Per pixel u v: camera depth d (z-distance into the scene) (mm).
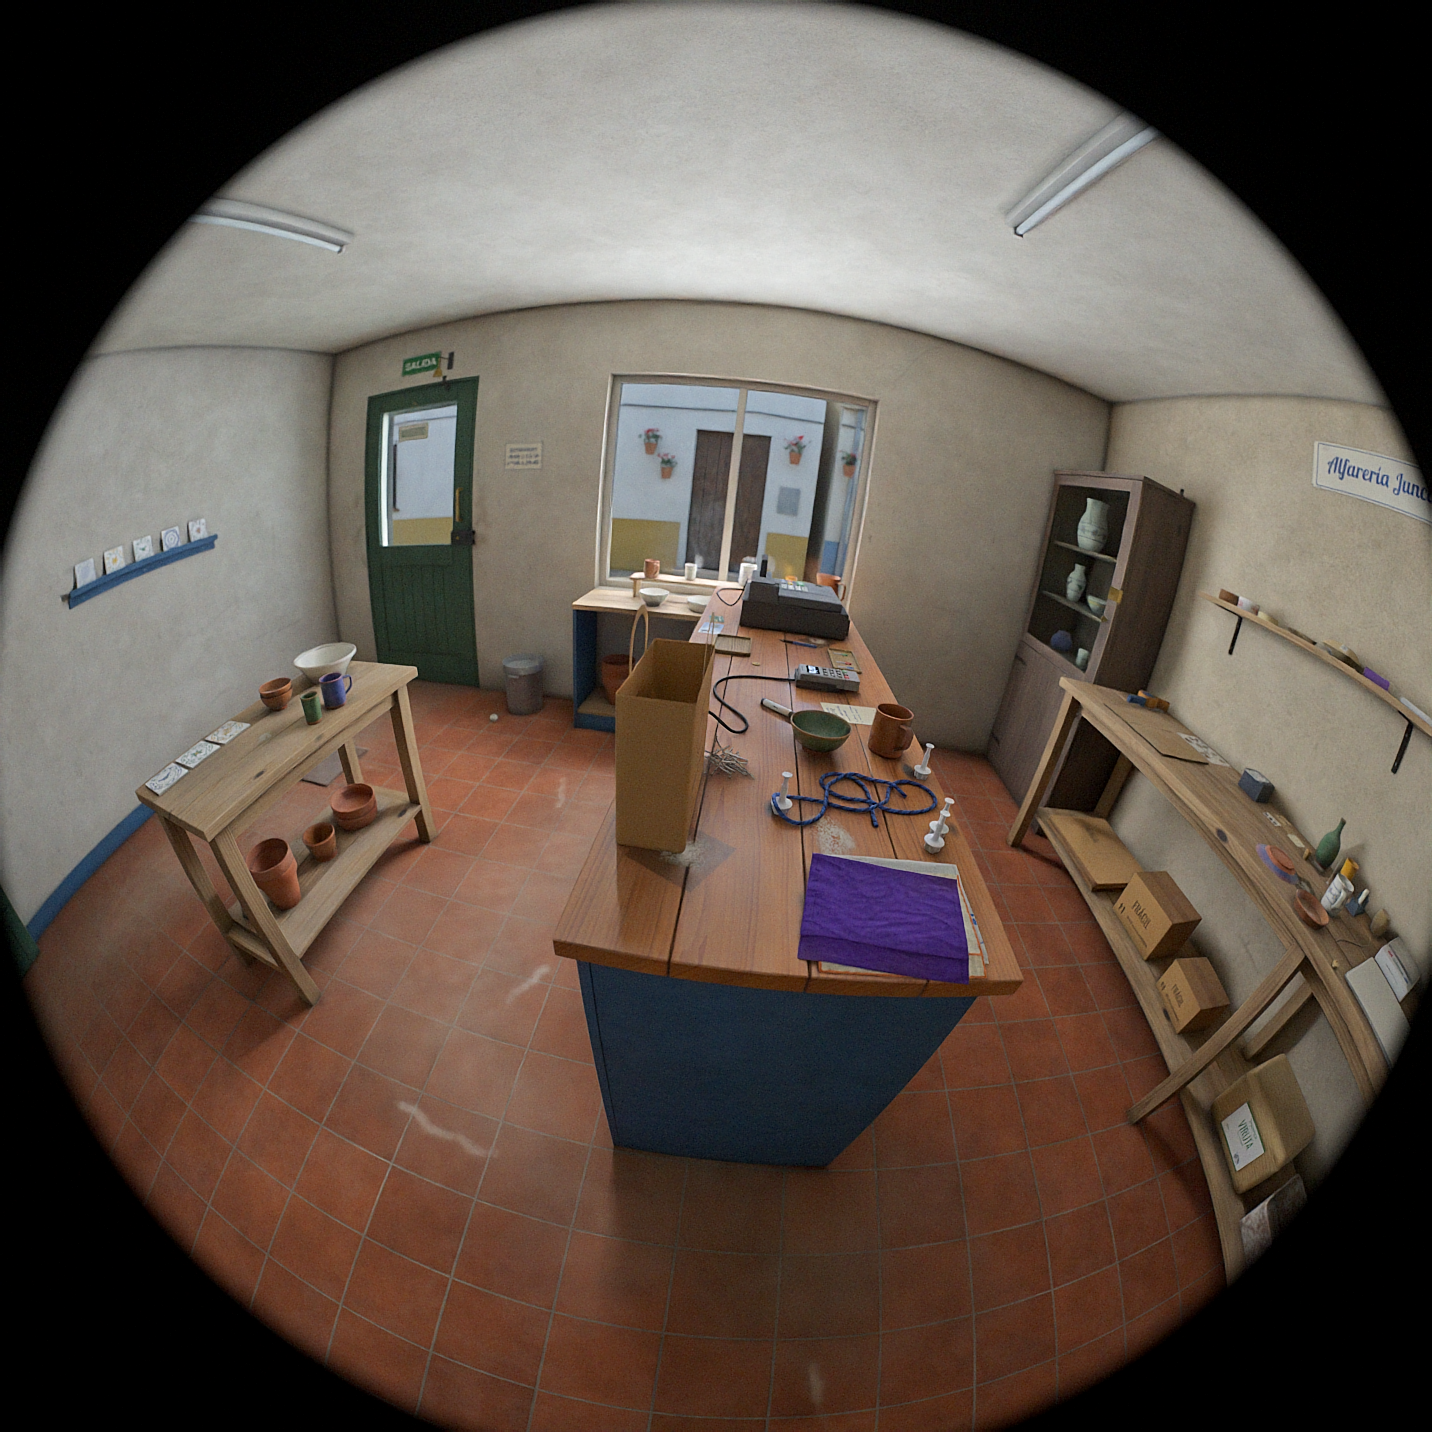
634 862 718
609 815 807
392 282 1378
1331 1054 485
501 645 3162
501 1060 1184
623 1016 677
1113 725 1584
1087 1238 653
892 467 2483
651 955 575
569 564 2889
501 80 313
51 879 714
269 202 383
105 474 812
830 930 619
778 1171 996
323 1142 765
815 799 896
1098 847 1905
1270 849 829
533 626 3088
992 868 2177
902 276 1456
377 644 3214
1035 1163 934
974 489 2477
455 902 1682
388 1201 700
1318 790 889
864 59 285
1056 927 1828
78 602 872
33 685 635
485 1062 1165
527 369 2330
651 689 891
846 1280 703
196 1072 711
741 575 2759
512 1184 861
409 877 1739
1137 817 1982
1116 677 1999
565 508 2731
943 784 2831
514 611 3048
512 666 3071
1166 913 1314
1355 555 641
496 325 2182
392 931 1494
